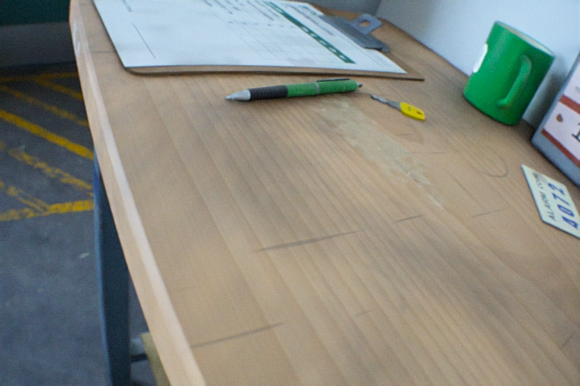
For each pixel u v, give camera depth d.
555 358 0.191
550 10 0.425
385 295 0.198
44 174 1.440
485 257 0.242
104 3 0.391
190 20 0.401
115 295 0.696
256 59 0.361
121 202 0.209
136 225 0.193
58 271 1.165
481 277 0.227
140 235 0.189
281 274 0.192
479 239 0.254
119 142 0.232
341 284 0.197
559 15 0.416
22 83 1.848
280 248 0.204
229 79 0.325
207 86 0.308
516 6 0.465
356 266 0.208
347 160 0.280
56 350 0.982
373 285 0.201
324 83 0.342
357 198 0.251
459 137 0.365
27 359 0.932
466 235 0.253
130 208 0.200
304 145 0.280
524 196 0.318
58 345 0.995
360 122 0.328
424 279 0.213
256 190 0.232
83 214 1.359
